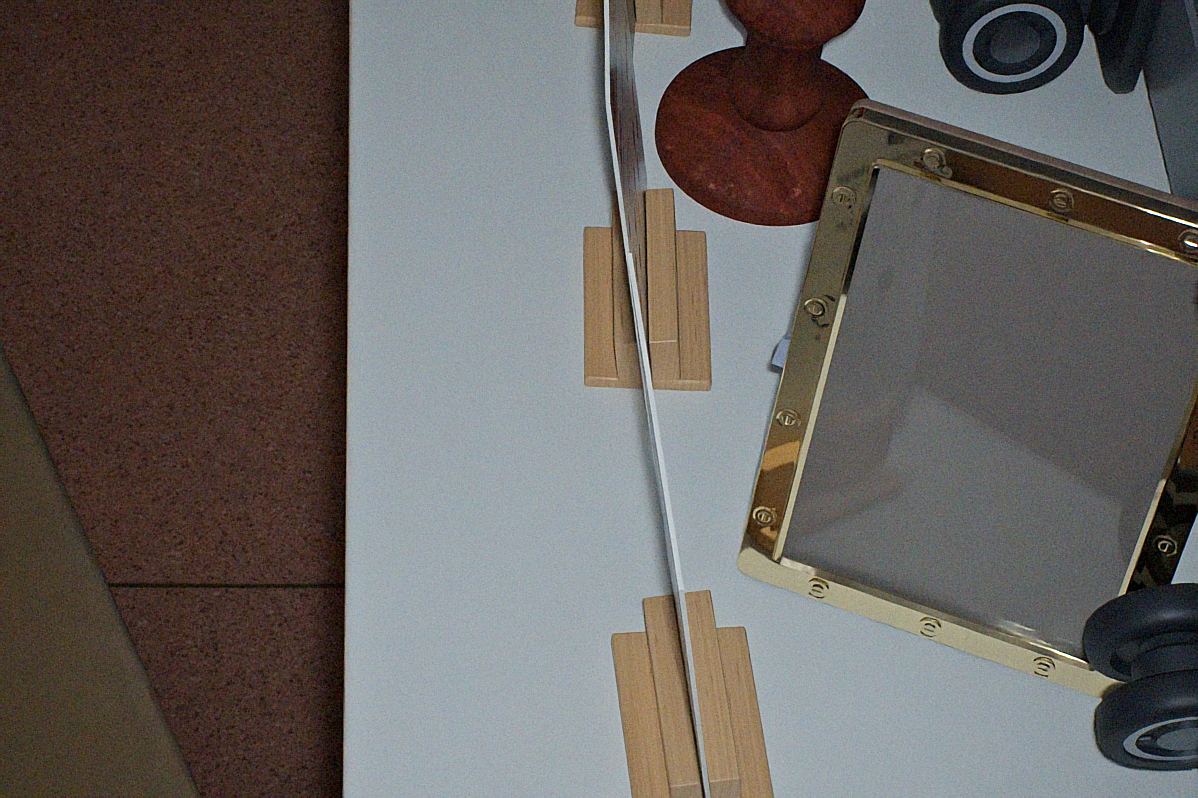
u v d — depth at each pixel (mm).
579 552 918
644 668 889
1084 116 1044
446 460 936
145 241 1954
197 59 2054
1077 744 890
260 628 1783
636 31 1052
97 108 2021
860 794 874
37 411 1866
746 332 975
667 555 894
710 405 956
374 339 962
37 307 1915
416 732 876
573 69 1040
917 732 888
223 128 2018
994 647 899
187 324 1916
